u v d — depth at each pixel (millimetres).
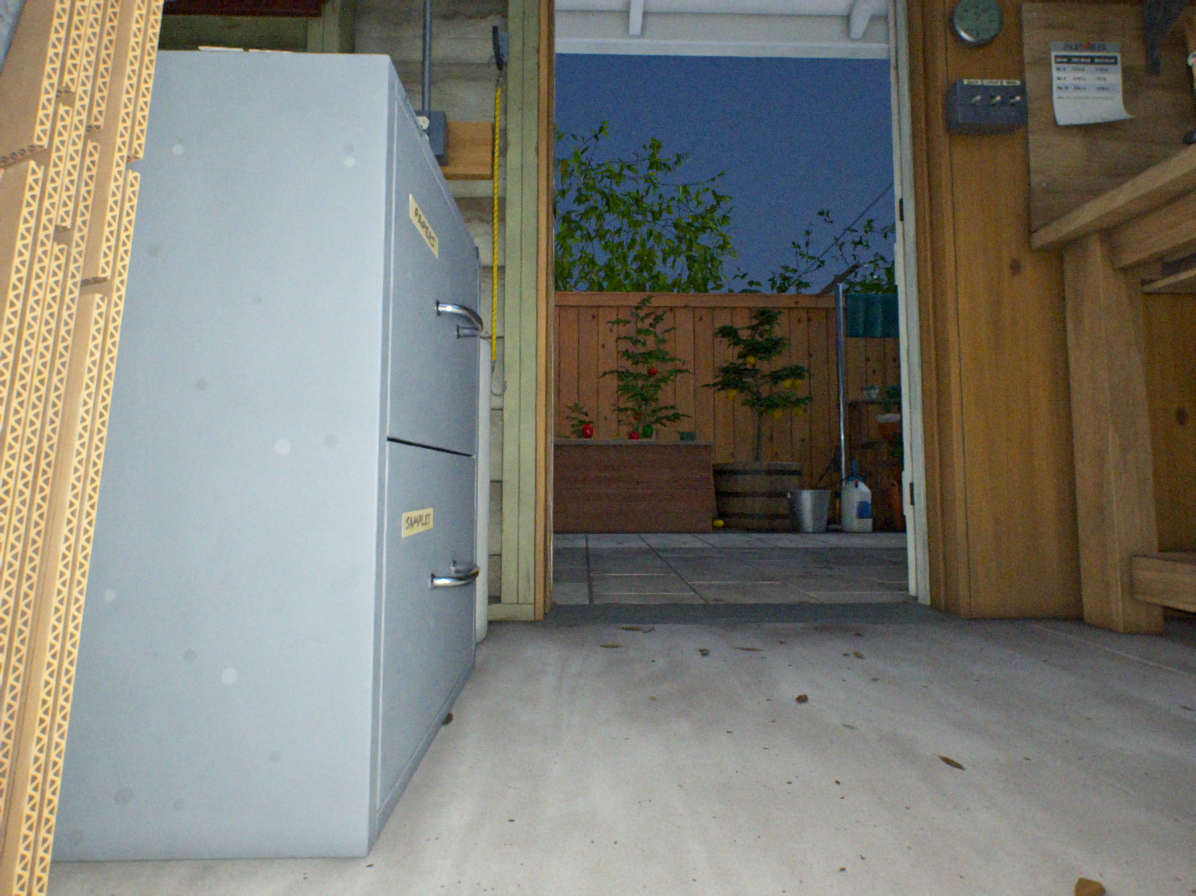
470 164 1287
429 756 625
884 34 2186
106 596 467
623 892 420
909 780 577
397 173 529
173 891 421
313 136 498
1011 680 864
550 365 1310
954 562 1267
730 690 822
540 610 1223
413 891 421
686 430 4280
